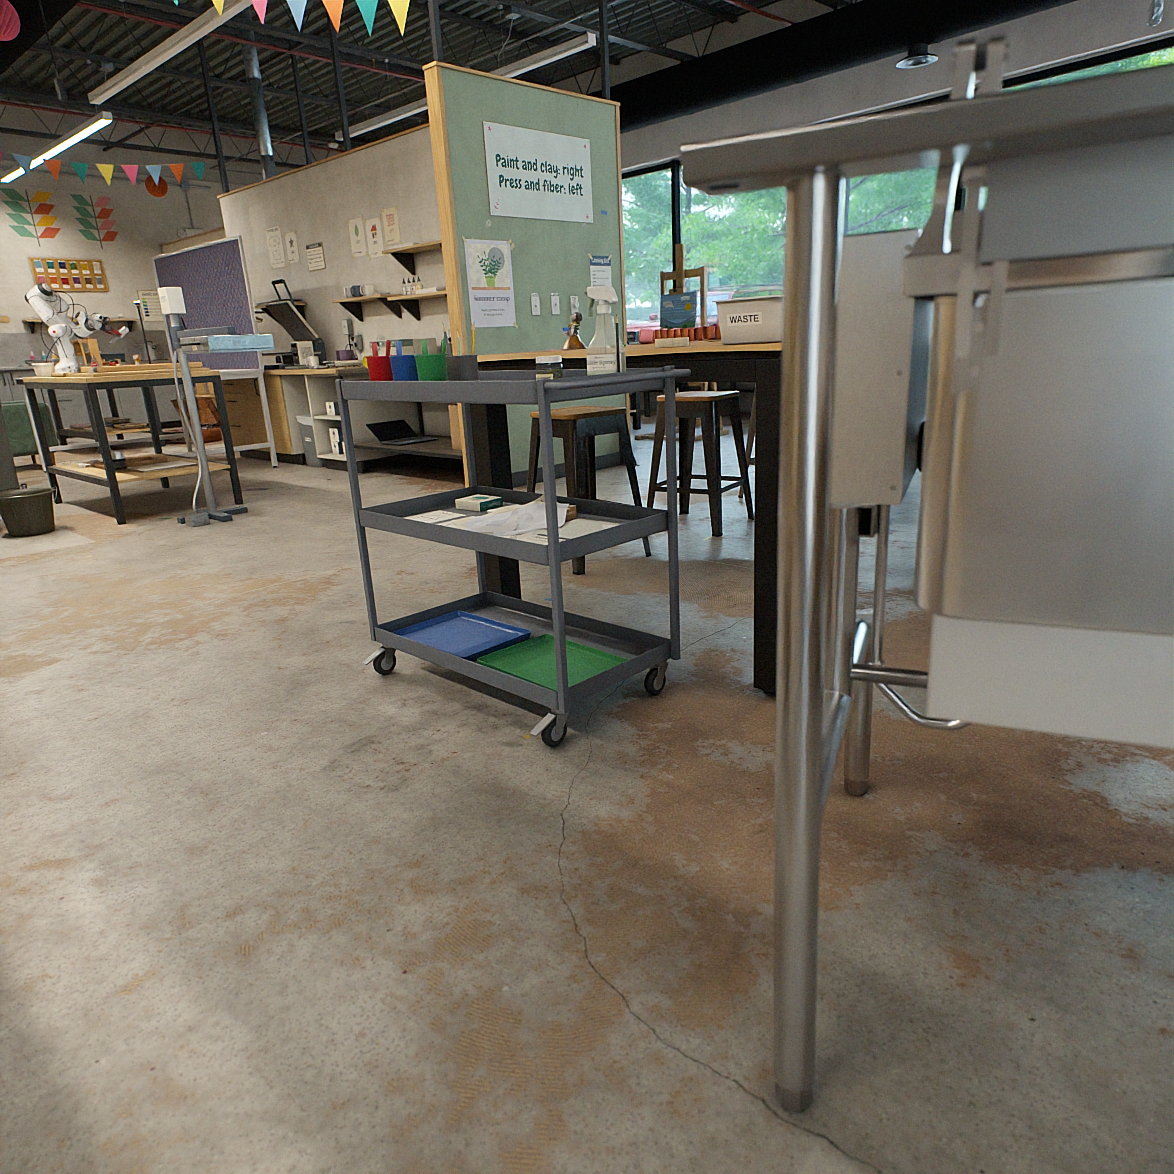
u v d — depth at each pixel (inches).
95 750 84.53
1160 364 31.18
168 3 257.45
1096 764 71.83
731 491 199.89
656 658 87.21
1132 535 33.07
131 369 198.49
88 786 77.50
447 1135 41.59
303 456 310.77
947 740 76.99
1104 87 24.51
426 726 85.41
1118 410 32.09
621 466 247.30
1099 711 37.14
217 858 65.21
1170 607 33.25
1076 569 34.20
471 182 196.75
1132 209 28.29
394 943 54.80
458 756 78.84
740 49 302.49
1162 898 55.53
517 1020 48.12
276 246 308.39
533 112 206.10
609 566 140.84
